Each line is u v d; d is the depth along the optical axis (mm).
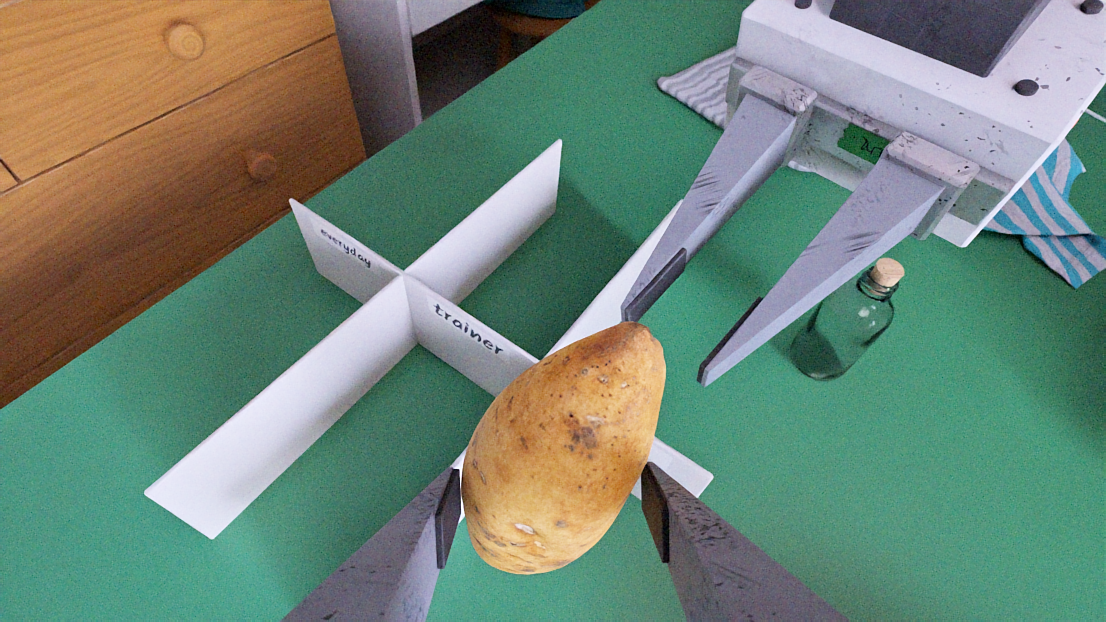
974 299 451
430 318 362
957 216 211
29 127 550
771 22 216
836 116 218
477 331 331
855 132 216
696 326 423
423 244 460
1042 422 388
